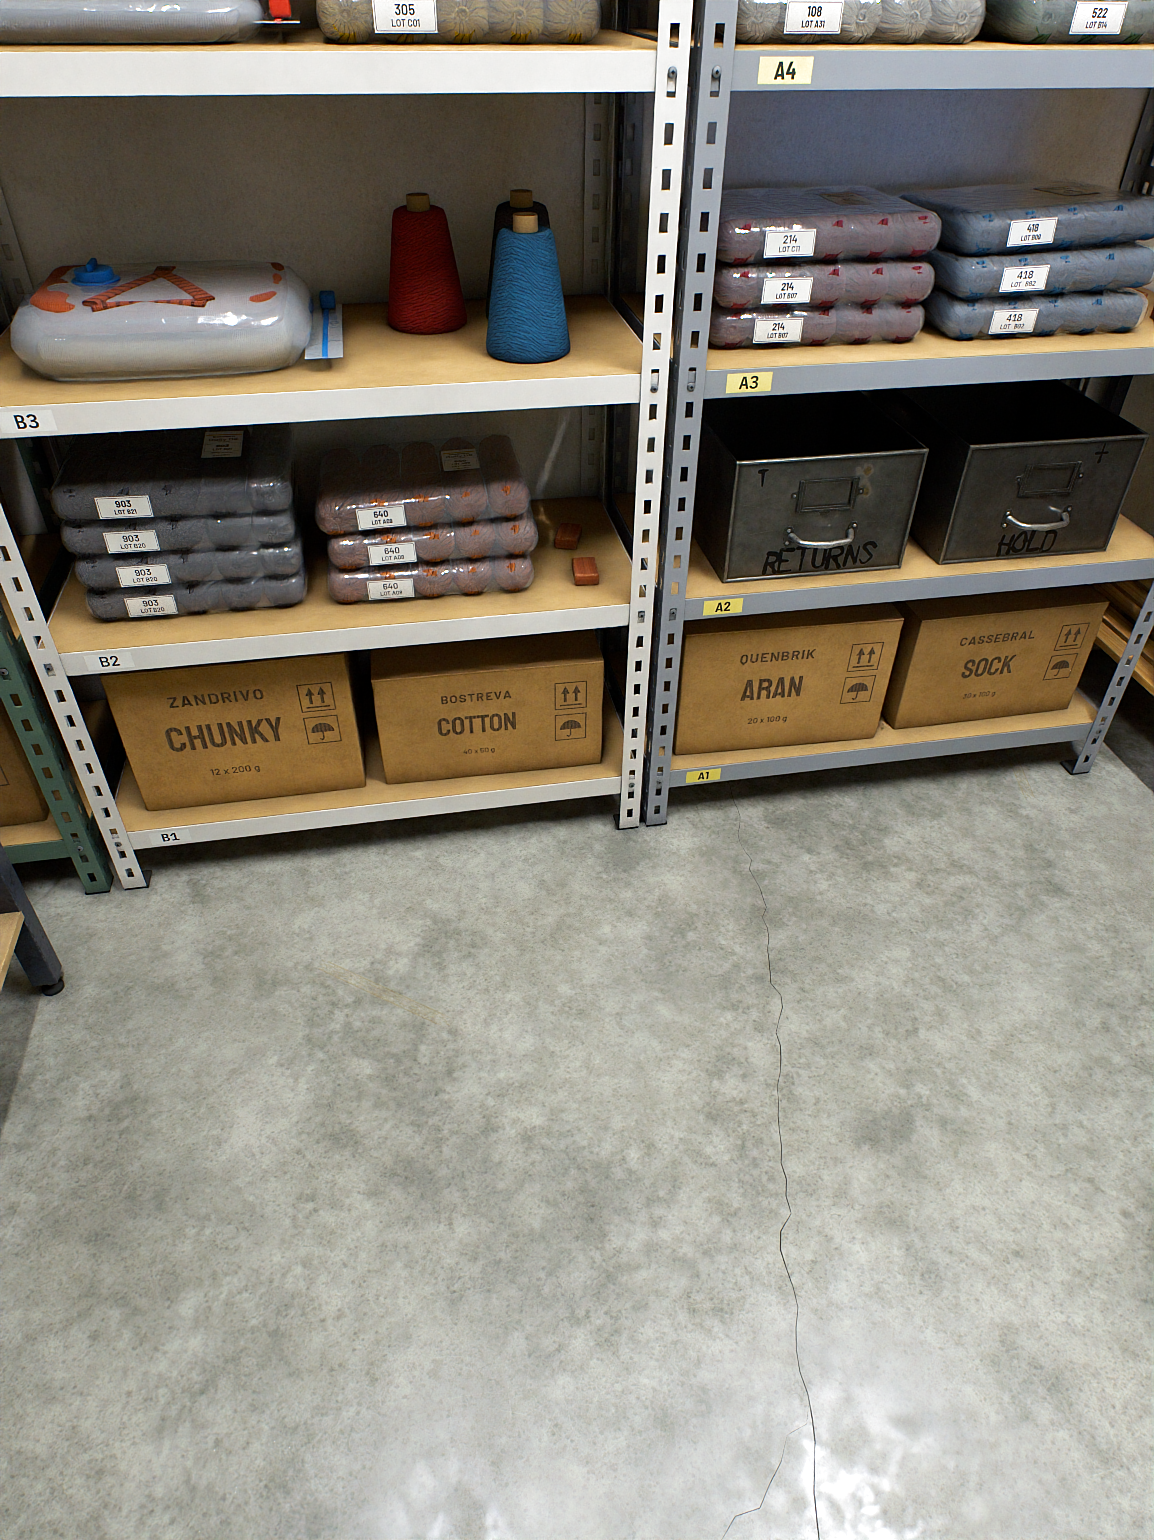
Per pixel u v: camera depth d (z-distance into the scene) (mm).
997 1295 1318
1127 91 1740
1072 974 1737
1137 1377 1243
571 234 1718
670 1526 1120
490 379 1413
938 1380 1238
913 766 2180
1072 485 1741
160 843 1816
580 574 1716
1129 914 1848
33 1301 1300
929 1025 1651
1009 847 1984
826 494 1668
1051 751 2227
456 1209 1401
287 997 1682
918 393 1995
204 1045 1607
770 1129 1501
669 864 1937
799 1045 1618
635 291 1791
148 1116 1508
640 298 1756
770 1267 1343
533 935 1794
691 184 1300
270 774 1829
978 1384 1235
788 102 1654
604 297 1759
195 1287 1315
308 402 1379
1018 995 1700
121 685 1658
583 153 1645
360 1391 1222
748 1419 1203
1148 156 1809
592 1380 1234
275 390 1369
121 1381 1228
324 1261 1343
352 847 1966
